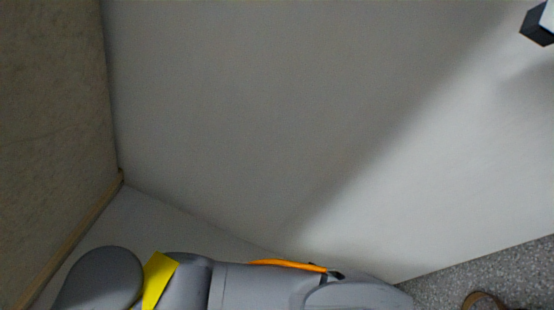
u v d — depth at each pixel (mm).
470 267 410
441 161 305
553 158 265
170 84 335
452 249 413
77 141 340
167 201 562
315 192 406
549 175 280
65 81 273
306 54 261
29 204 308
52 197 344
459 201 339
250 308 299
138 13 279
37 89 245
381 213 398
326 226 463
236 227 558
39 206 327
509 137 263
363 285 304
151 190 548
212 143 392
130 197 554
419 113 271
